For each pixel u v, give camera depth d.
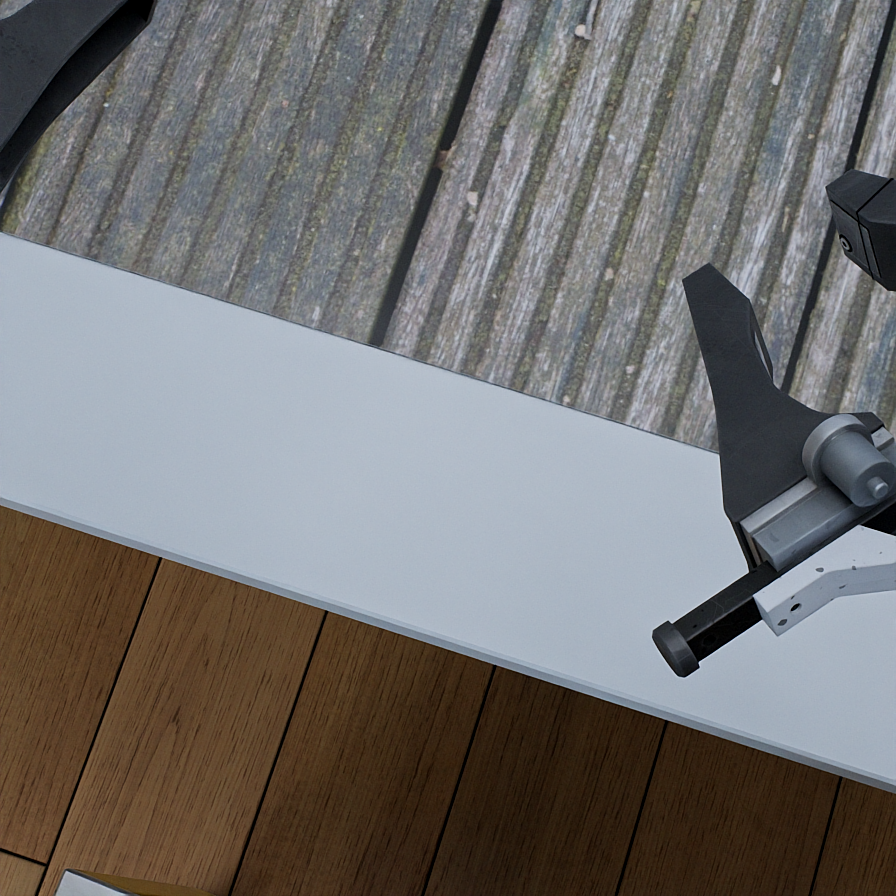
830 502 0.406
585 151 0.693
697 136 0.694
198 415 0.670
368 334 0.674
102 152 0.694
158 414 0.670
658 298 0.677
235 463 0.665
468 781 1.352
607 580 0.653
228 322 0.679
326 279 0.680
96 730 1.365
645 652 0.646
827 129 0.694
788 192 0.688
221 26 0.707
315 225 0.686
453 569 0.654
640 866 1.336
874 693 0.642
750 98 0.698
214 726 1.364
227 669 1.375
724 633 0.407
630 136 0.694
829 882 1.332
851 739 0.638
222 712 1.367
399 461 0.665
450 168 0.691
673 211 0.686
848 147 0.692
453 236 0.684
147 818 1.347
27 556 1.398
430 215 0.686
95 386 0.673
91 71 0.420
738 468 0.419
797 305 0.676
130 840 1.343
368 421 0.669
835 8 0.707
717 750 1.357
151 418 0.670
